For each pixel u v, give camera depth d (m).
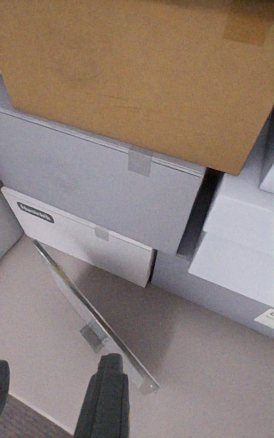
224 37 0.115
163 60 0.133
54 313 0.323
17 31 0.155
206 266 0.231
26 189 0.295
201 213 0.308
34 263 0.368
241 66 0.120
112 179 0.212
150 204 0.215
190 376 0.285
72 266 0.368
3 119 0.217
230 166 0.163
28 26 0.150
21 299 0.332
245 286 0.228
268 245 0.171
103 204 0.247
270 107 0.128
